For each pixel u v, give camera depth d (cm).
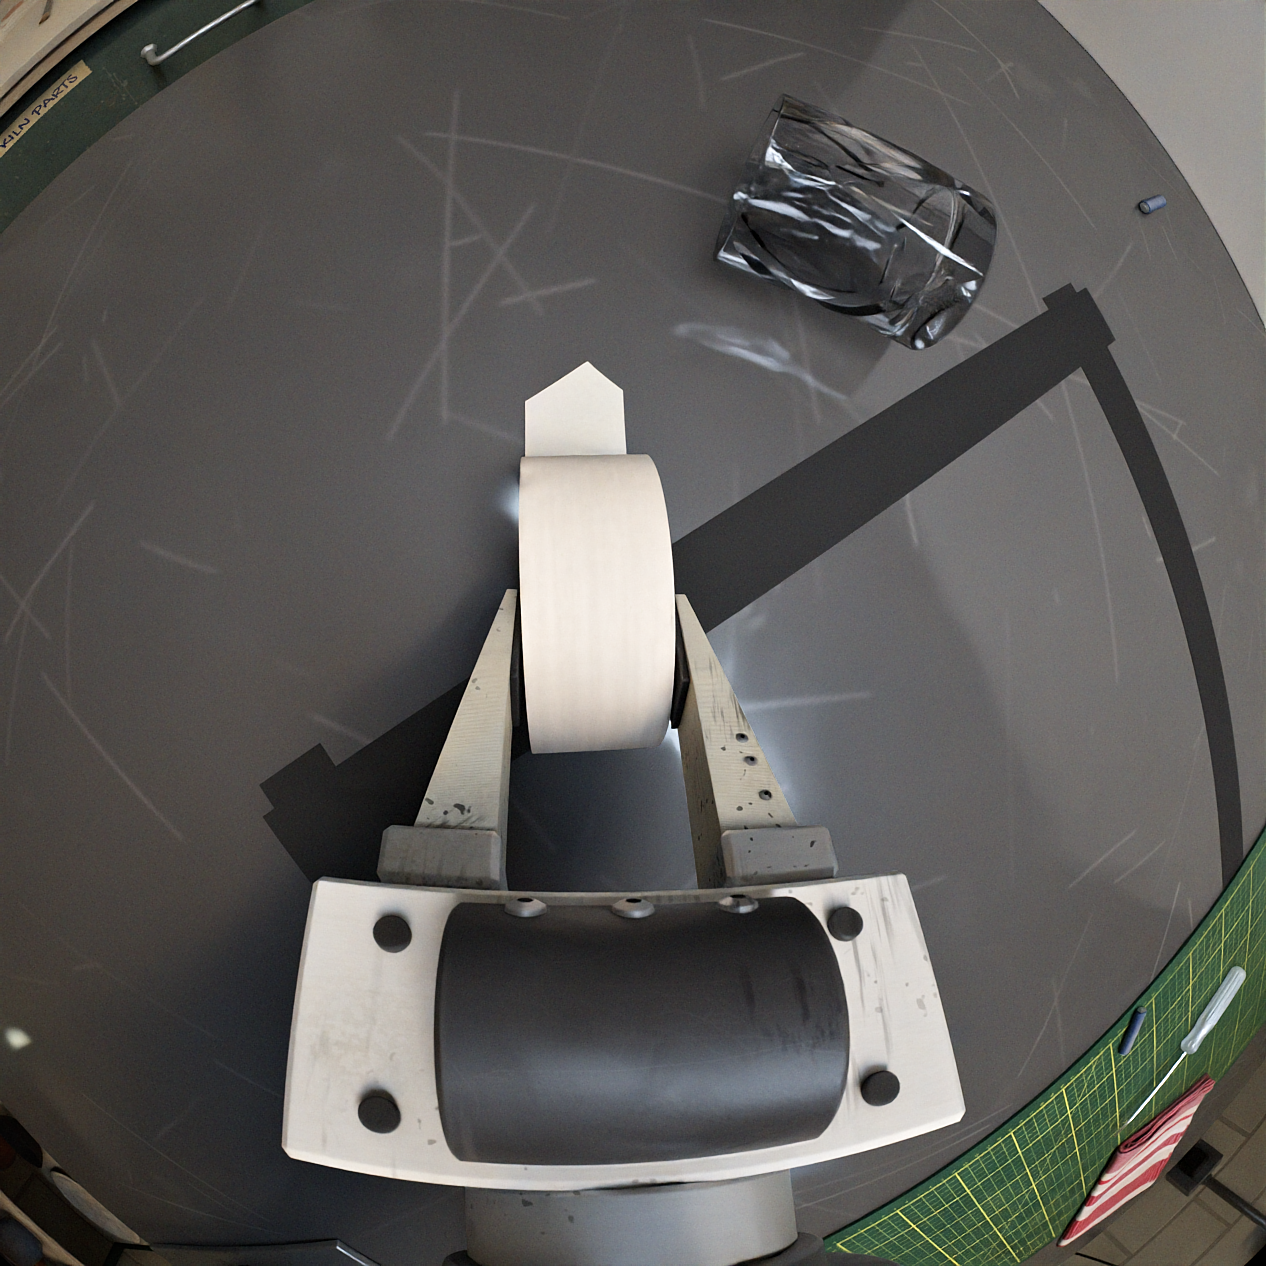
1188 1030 32.3
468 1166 6.2
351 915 8.9
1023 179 27.2
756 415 25.4
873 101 25.9
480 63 23.3
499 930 7.7
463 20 23.0
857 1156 27.8
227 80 21.3
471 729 13.8
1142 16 19.7
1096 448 27.9
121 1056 22.1
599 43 24.0
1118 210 28.5
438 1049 6.2
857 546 26.1
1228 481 30.0
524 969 7.1
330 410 23.3
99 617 22.1
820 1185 27.6
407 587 24.0
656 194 24.6
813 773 26.2
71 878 21.9
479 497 24.2
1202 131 24.3
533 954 7.3
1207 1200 42.0
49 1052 21.1
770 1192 6.5
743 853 11.6
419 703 24.1
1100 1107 30.9
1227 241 30.1
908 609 26.5
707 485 25.3
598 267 24.5
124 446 22.0
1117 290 28.3
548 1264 5.3
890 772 26.7
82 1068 21.5
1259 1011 35.7
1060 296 27.5
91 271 21.1
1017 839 27.9
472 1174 6.1
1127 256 28.5
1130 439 28.3
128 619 22.3
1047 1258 34.3
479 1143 5.9
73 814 21.9
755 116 25.1
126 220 21.2
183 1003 22.8
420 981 8.3
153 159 21.1
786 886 10.2
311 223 22.8
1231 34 12.3
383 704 24.0
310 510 23.4
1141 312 28.6
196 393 22.4
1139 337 28.5
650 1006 6.8
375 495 23.7
